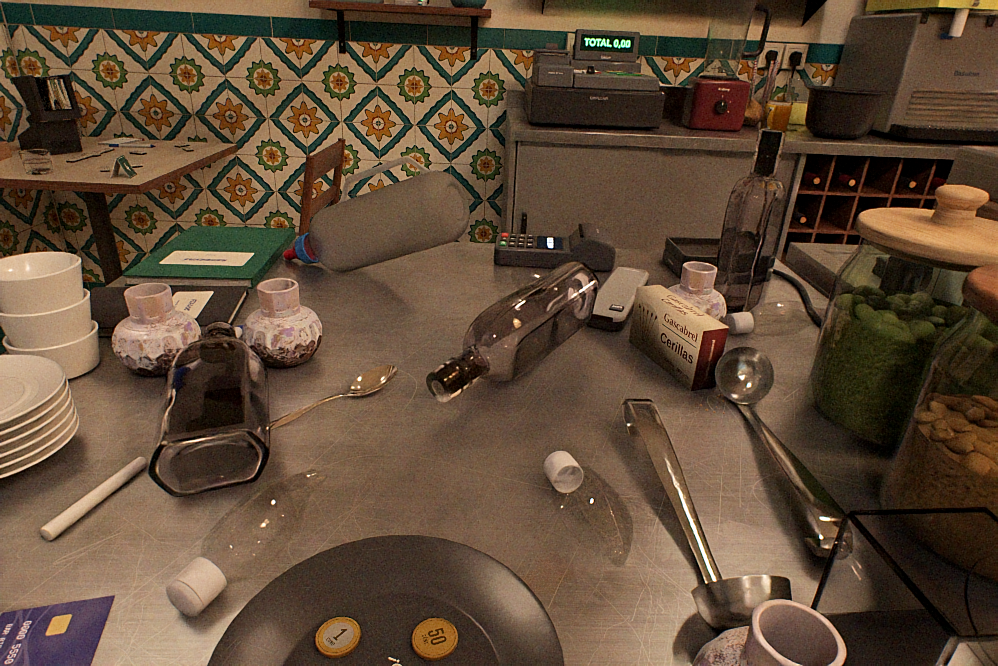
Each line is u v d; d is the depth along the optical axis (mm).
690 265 688
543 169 1936
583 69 2131
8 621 332
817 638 267
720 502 444
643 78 1900
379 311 717
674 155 1939
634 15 2269
